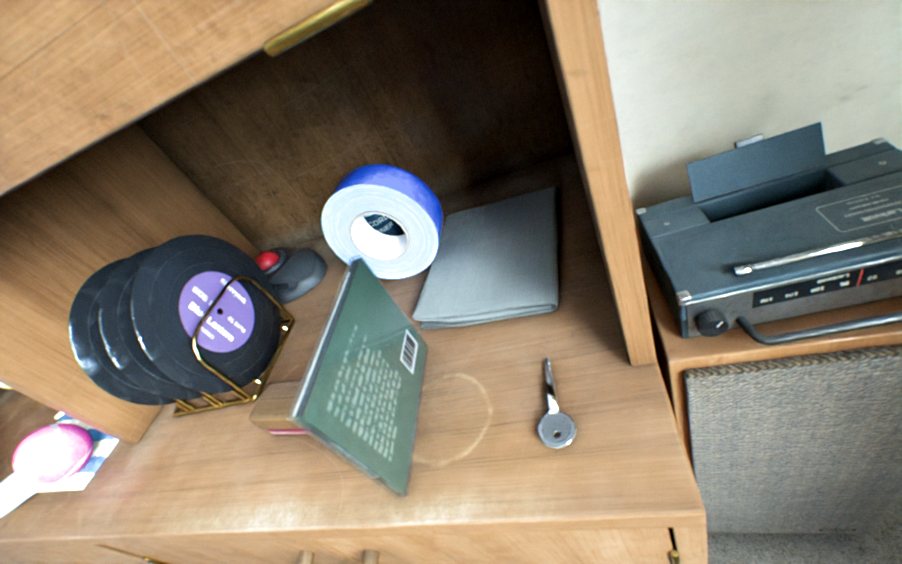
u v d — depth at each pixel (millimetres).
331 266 602
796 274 375
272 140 575
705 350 430
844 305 395
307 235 693
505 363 348
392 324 345
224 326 441
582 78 165
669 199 614
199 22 164
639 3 449
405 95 517
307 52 491
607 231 217
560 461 272
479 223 501
